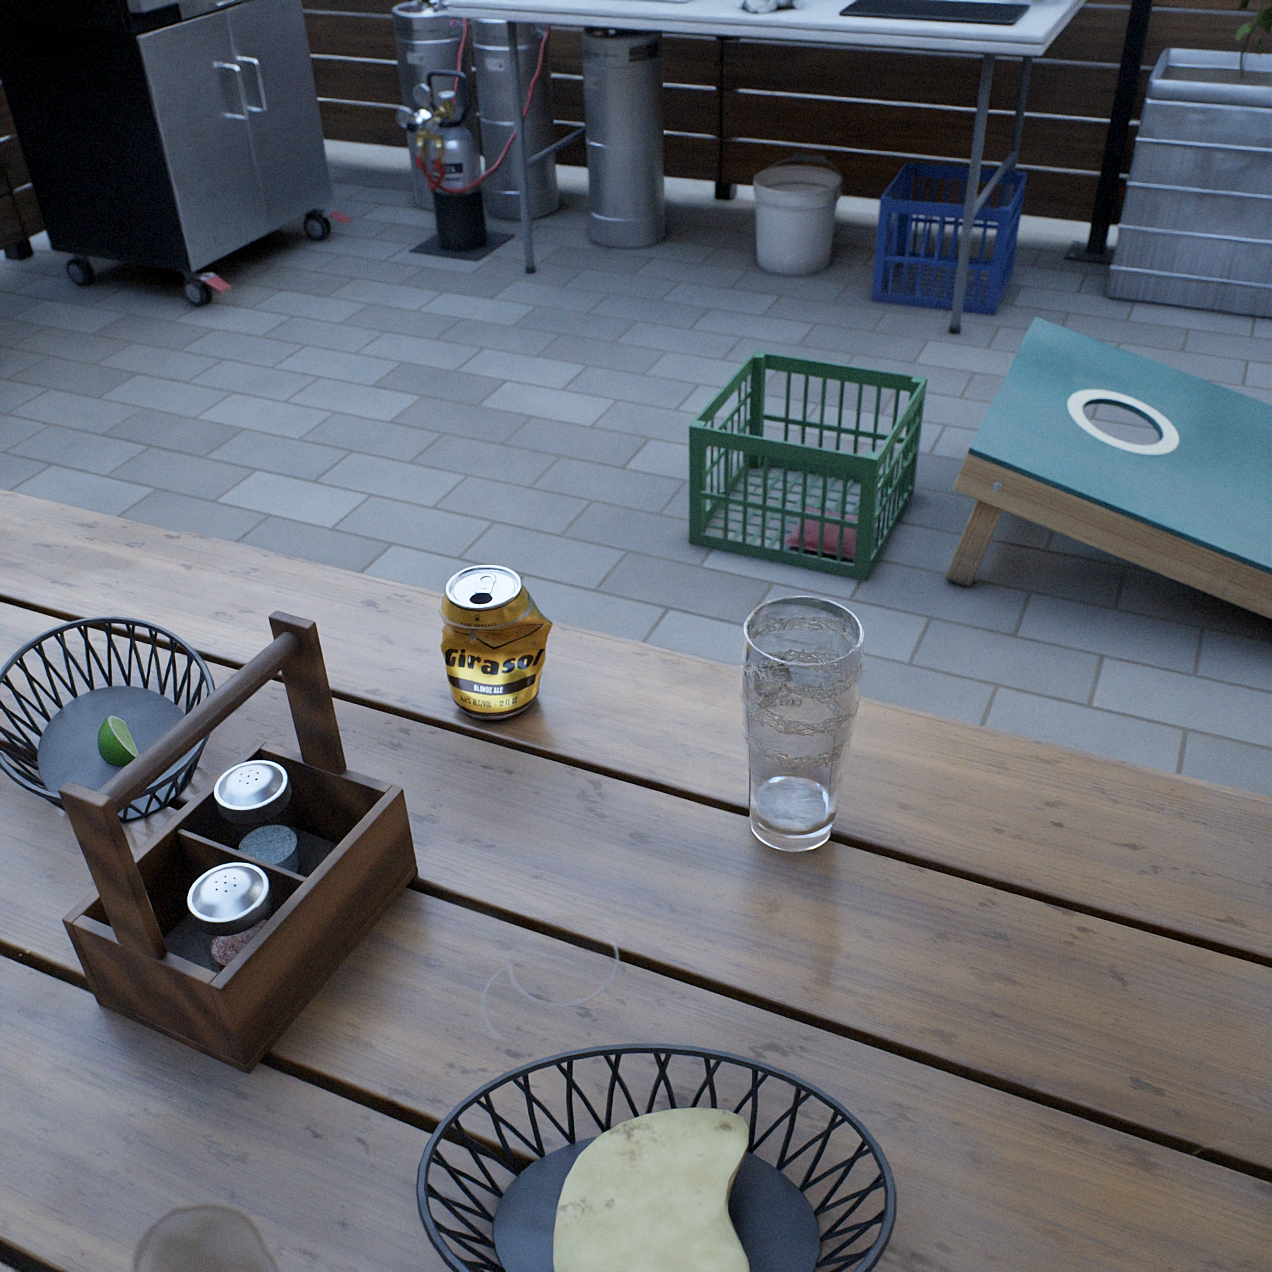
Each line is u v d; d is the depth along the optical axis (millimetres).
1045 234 3907
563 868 846
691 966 779
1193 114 3164
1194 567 2175
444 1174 674
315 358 3326
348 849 762
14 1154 690
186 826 790
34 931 815
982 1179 663
